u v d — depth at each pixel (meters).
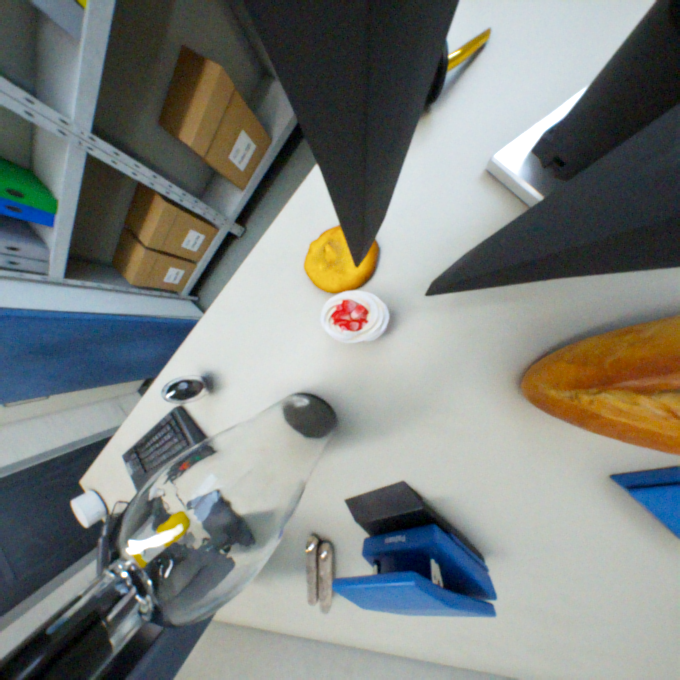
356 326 0.139
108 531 0.539
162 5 0.561
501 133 0.124
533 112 0.117
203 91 0.620
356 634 0.270
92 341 0.444
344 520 0.239
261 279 0.220
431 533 0.166
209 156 0.739
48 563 0.982
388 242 0.161
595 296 0.121
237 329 0.250
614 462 0.132
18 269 0.745
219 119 0.670
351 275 0.166
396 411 0.186
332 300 0.146
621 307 0.117
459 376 0.159
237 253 1.151
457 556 0.157
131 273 0.983
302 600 0.305
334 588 0.155
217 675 0.352
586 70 0.106
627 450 0.128
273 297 0.218
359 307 0.132
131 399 1.758
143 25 0.570
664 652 0.140
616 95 0.075
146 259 0.941
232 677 0.335
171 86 0.666
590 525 0.143
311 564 0.247
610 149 0.089
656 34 0.062
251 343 0.245
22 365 0.393
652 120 0.076
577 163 0.099
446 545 0.160
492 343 0.146
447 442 0.173
